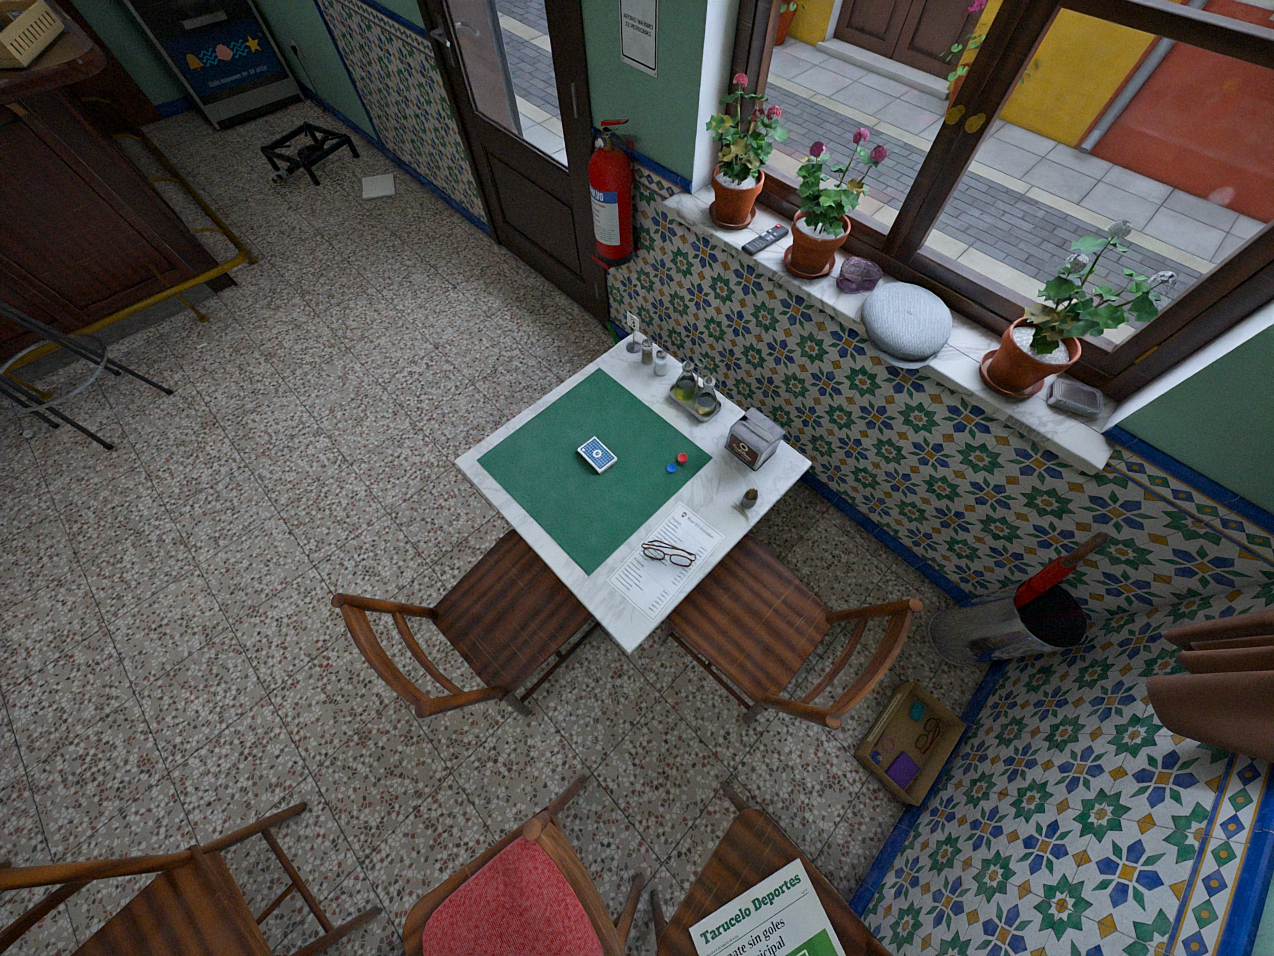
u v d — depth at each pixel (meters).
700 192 1.527
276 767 1.552
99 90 3.235
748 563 1.442
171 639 1.741
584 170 1.834
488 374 2.365
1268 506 0.947
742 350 1.833
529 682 1.683
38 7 1.740
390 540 1.936
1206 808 0.807
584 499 1.222
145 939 1.021
